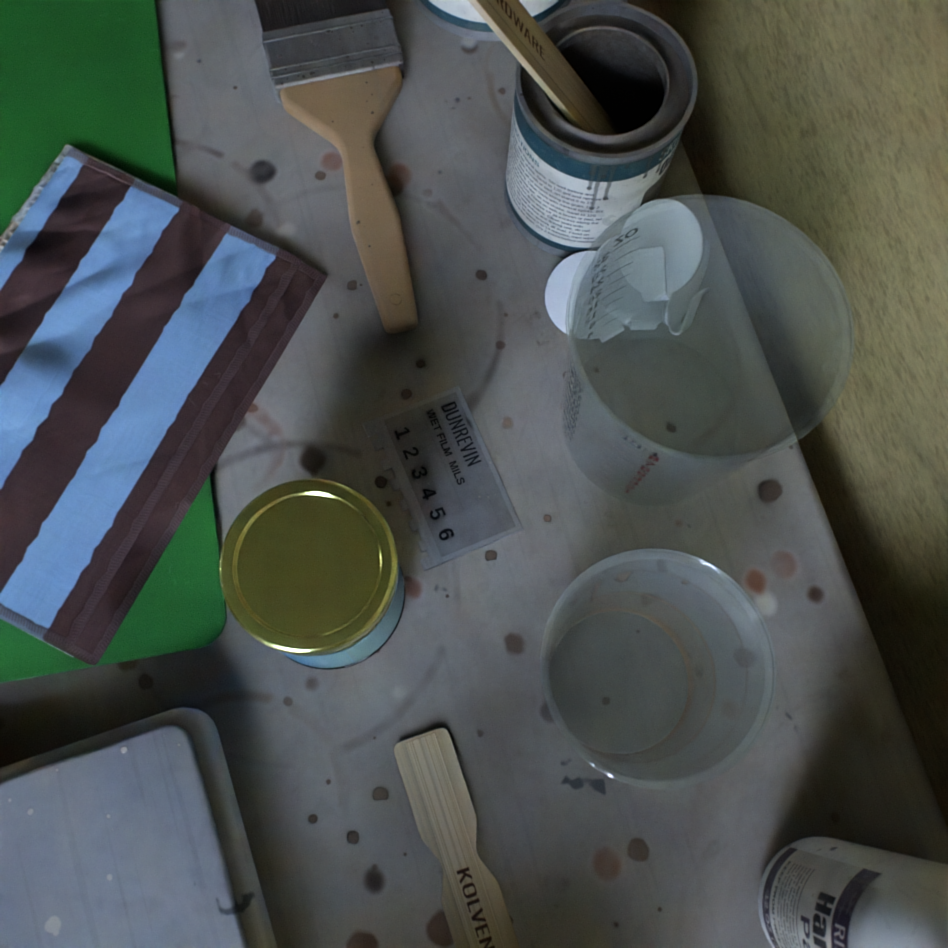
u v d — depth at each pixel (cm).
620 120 56.0
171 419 51.4
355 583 41.5
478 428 52.8
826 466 58.2
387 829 47.5
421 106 57.8
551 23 48.1
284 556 41.7
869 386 50.9
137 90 57.1
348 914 46.5
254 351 53.1
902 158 43.1
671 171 57.1
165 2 59.2
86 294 53.1
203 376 52.1
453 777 47.9
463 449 52.4
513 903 46.8
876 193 45.7
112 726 48.5
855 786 48.6
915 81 40.8
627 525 51.7
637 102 53.8
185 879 43.5
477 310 54.6
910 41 40.5
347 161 55.2
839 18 44.9
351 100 56.1
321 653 41.1
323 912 46.5
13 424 51.1
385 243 54.0
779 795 48.4
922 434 47.3
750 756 48.8
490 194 56.4
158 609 49.5
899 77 41.8
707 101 60.7
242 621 40.9
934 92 39.9
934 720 53.6
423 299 54.7
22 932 42.8
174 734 45.1
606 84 53.7
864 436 52.8
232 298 53.6
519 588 50.7
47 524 49.8
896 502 51.4
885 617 56.0
